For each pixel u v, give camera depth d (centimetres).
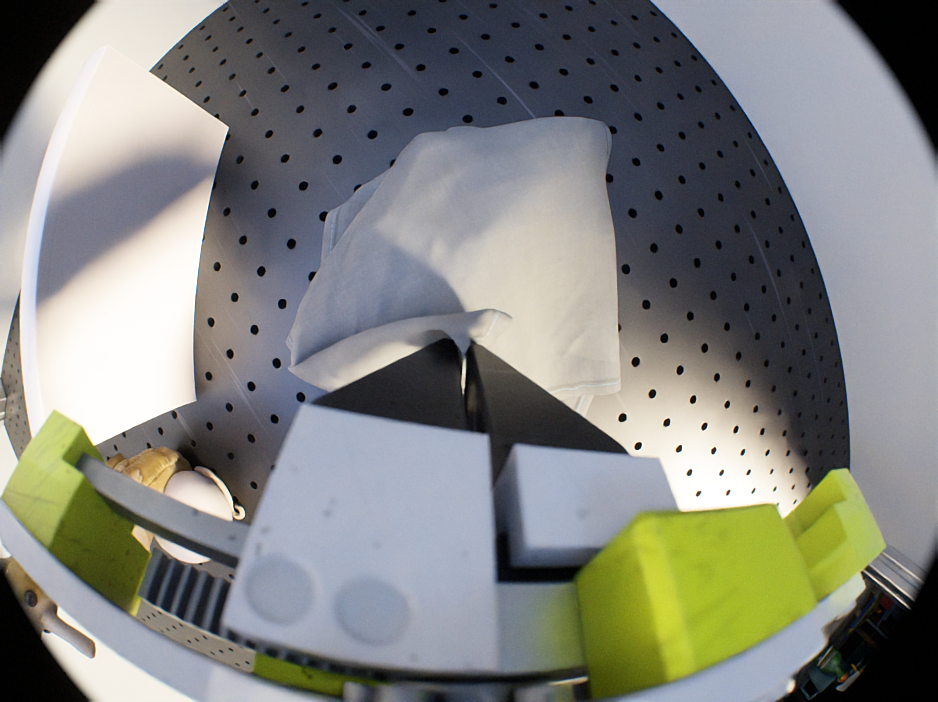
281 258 19.3
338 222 18.5
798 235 20.1
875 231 12.4
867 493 21.0
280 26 16.4
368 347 12.5
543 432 6.3
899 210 9.1
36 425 7.1
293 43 16.9
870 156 9.5
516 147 15.0
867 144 9.2
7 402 19.0
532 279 16.5
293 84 17.5
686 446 22.0
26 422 19.6
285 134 18.1
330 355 14.9
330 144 18.4
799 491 23.8
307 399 20.5
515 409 7.0
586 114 18.6
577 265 17.4
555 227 15.5
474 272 14.2
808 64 9.5
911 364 12.3
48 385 7.7
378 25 17.0
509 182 14.4
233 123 17.6
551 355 19.9
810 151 14.8
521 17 17.3
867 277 15.2
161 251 15.1
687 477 22.4
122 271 12.2
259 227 18.9
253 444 20.8
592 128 16.0
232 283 19.3
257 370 20.1
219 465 21.0
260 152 18.1
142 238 13.2
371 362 12.8
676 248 20.0
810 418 22.6
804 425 22.6
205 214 18.4
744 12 10.7
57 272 7.7
